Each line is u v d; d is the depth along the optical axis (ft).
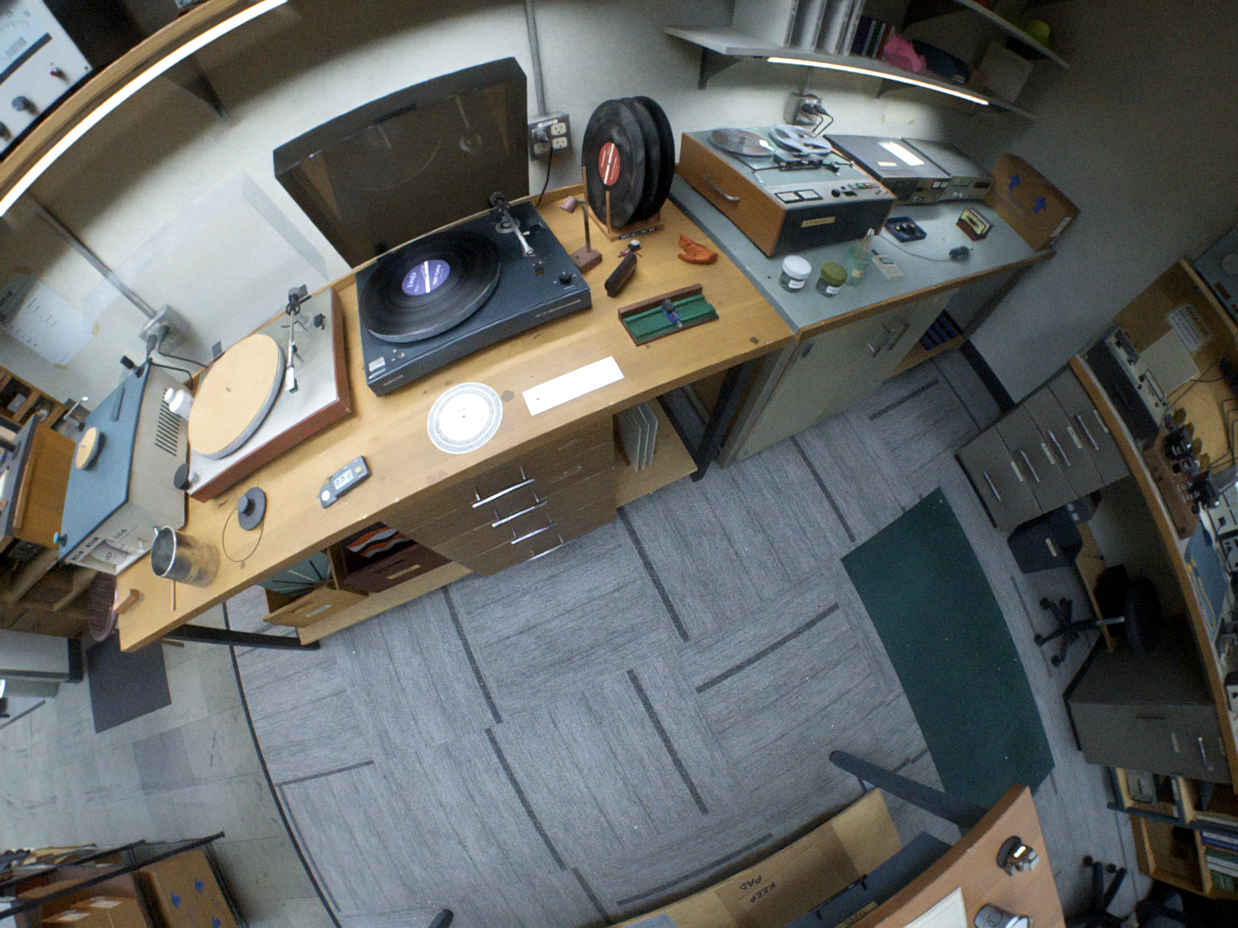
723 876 3.437
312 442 2.292
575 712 4.241
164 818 3.013
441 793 3.822
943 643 4.335
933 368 5.905
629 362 2.445
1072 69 1.736
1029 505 3.948
